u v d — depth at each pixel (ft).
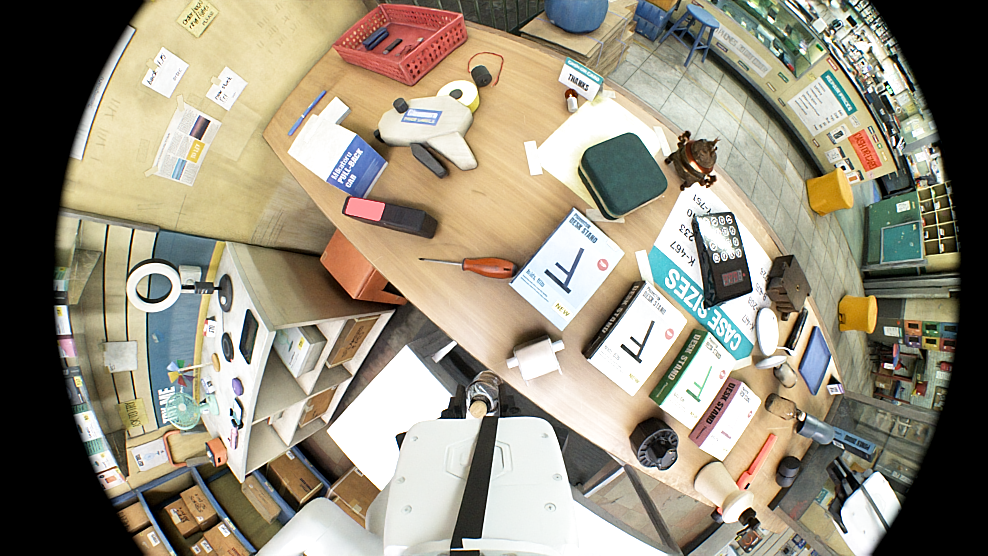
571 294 1.006
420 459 0.373
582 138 1.161
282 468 3.379
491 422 0.492
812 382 0.920
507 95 1.206
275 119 1.392
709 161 0.838
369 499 3.567
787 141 3.721
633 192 0.950
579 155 1.159
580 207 1.149
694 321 1.076
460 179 1.200
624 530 1.278
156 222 0.707
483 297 1.165
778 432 0.947
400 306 4.316
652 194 0.948
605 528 1.272
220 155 1.129
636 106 1.147
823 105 1.982
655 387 1.072
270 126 1.393
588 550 1.264
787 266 0.864
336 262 2.893
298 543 0.391
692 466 1.020
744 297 1.048
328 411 4.033
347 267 2.874
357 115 1.286
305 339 2.433
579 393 1.109
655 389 1.061
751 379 1.015
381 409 1.445
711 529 3.287
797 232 3.654
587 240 1.010
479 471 0.334
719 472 0.878
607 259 1.000
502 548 0.188
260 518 2.216
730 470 0.979
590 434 1.093
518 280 1.025
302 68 1.342
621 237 1.127
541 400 1.122
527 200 1.169
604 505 3.811
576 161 1.158
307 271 2.742
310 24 1.045
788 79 2.468
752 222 1.059
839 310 3.255
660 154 1.126
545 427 0.480
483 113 1.211
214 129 0.927
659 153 1.127
